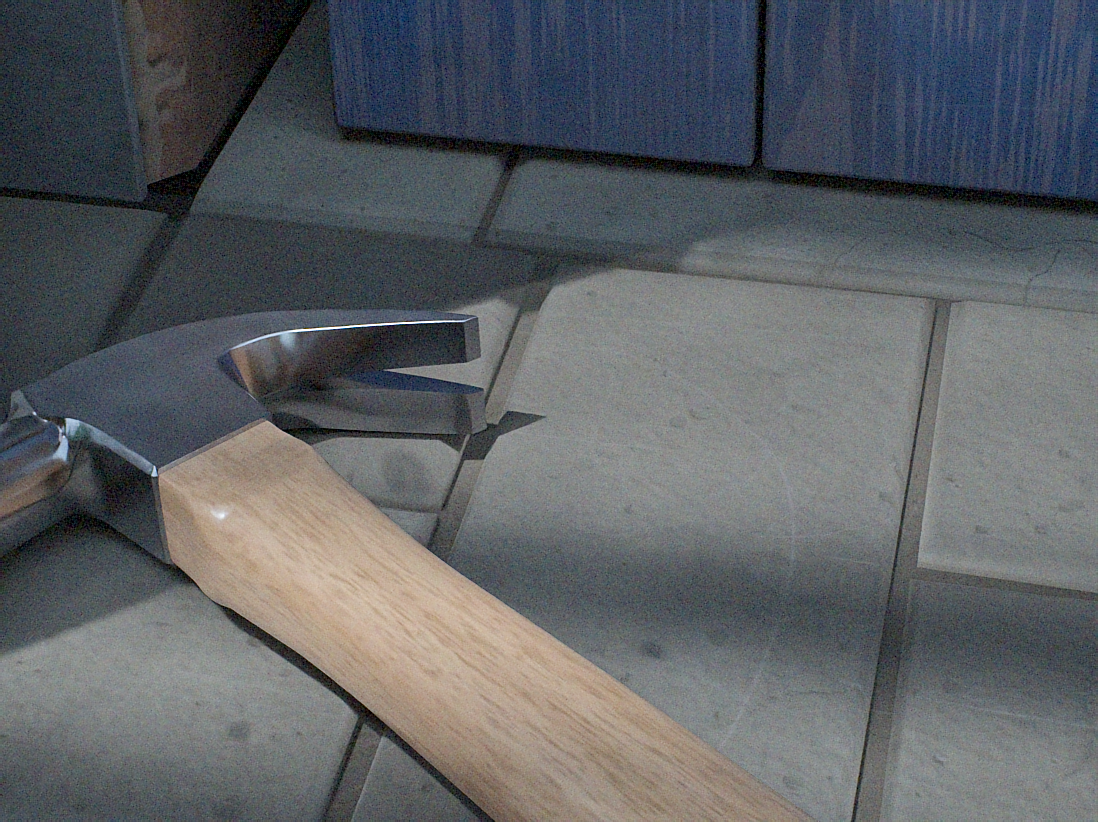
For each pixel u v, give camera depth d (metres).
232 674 0.481
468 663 0.430
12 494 0.493
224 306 0.582
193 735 0.468
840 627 0.488
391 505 0.531
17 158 0.618
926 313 0.578
